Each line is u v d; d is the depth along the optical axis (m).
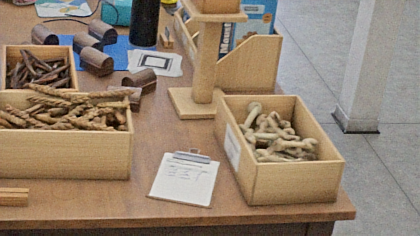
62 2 2.949
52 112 1.914
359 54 3.683
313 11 5.332
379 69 3.697
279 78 4.290
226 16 2.132
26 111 1.891
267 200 1.910
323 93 4.190
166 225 1.835
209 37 2.210
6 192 1.783
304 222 1.977
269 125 2.093
